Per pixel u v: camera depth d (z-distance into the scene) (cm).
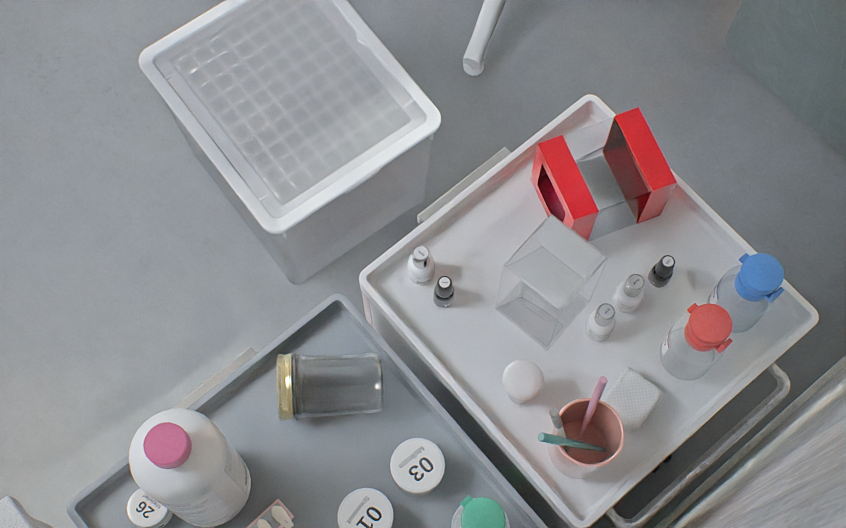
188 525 129.8
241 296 221.8
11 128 232.6
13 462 211.3
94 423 213.6
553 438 120.2
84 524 127.3
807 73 223.2
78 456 211.7
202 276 223.0
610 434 129.5
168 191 228.6
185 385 216.0
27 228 225.8
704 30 241.7
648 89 237.1
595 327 133.5
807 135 234.1
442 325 137.6
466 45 240.0
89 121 233.4
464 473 131.9
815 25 212.2
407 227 226.7
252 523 129.2
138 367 217.1
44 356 217.6
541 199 141.9
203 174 229.9
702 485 206.6
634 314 138.3
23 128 232.7
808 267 224.9
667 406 134.7
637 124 135.2
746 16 226.7
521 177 143.9
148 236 225.5
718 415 215.3
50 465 211.1
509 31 241.2
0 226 225.9
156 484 109.8
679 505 205.5
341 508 126.1
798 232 227.3
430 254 140.5
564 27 241.6
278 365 128.4
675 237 141.5
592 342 137.1
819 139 233.8
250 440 132.9
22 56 237.8
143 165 230.4
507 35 240.9
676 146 233.0
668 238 141.5
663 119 234.9
